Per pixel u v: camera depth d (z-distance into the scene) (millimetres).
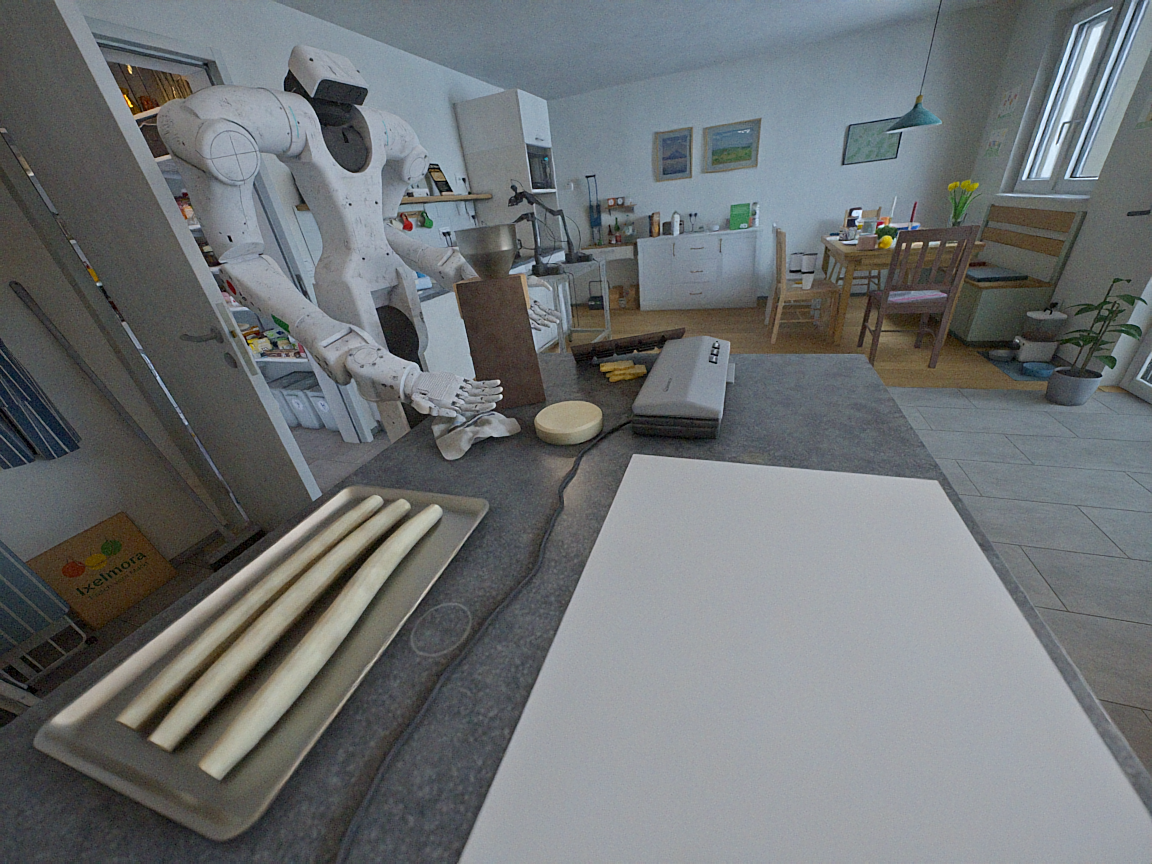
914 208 3205
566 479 653
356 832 302
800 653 379
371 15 2482
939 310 2840
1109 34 2710
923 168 4185
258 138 723
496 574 504
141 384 1788
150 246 1281
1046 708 321
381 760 341
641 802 298
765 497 572
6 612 1422
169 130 667
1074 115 2951
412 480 711
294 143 776
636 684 371
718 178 4779
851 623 399
